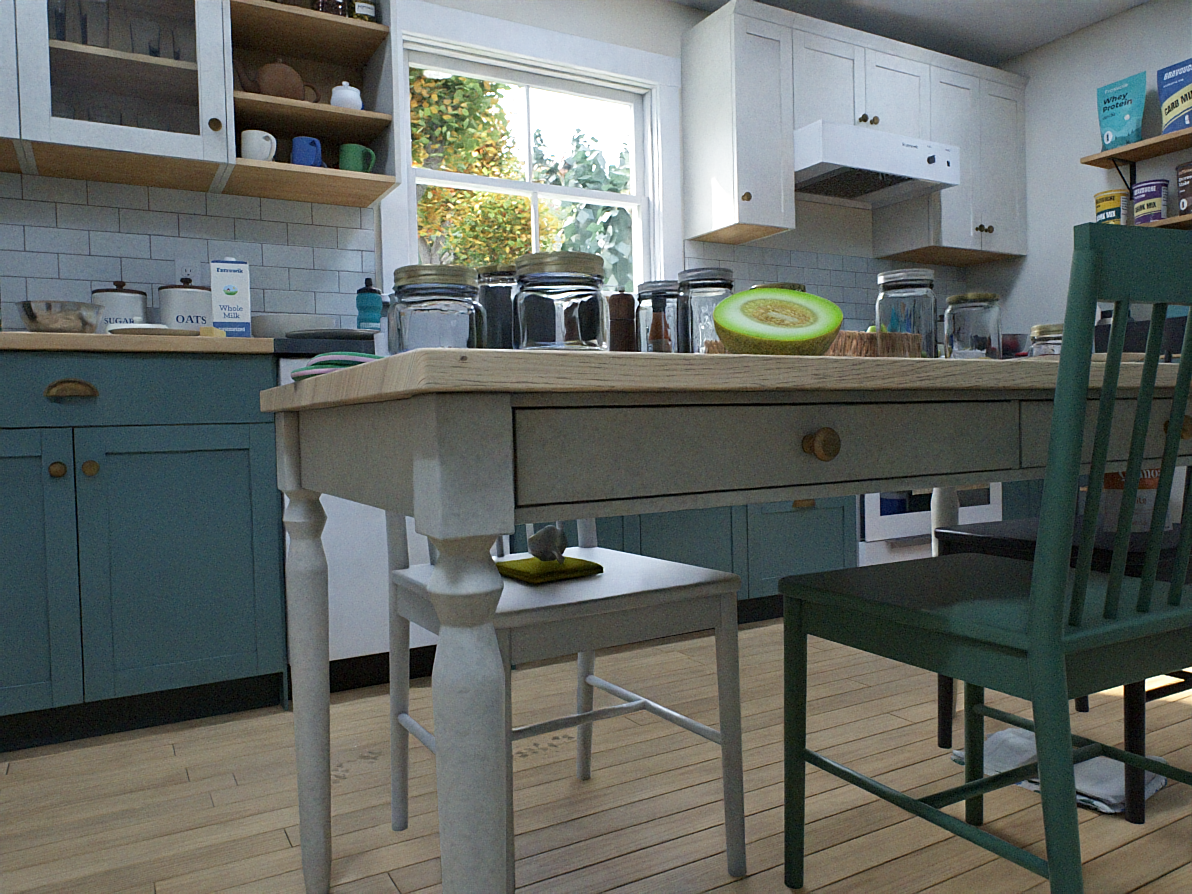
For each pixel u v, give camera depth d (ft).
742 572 9.224
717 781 5.435
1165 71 10.930
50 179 7.793
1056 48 12.513
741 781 4.303
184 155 7.373
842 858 4.453
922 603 3.554
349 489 3.269
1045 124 12.699
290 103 7.834
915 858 4.435
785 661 4.156
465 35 9.655
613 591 3.966
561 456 2.425
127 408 6.366
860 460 2.998
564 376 2.286
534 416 2.382
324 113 8.057
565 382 2.288
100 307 6.672
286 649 7.090
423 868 4.458
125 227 8.089
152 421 6.448
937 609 3.439
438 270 2.591
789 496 2.850
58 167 7.543
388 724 6.623
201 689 6.862
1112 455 3.744
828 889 4.165
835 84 11.090
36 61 6.844
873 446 3.029
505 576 4.425
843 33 11.058
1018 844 4.551
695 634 9.156
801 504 9.532
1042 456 3.502
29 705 6.092
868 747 5.929
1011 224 12.869
